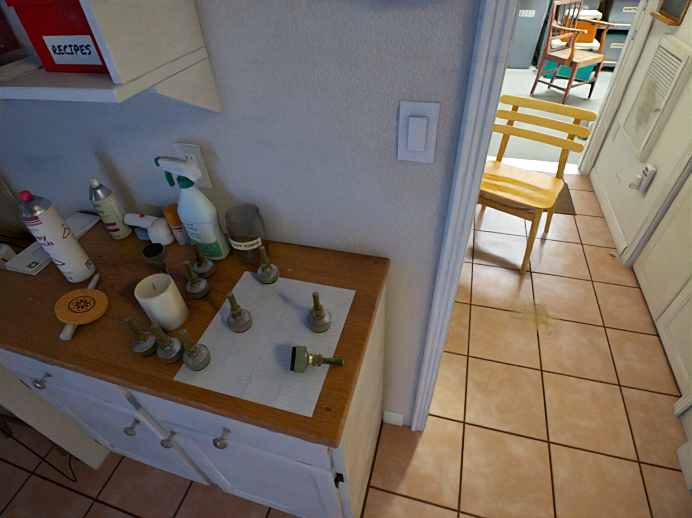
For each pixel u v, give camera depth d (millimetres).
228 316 756
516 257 2173
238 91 718
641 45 2188
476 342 1757
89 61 565
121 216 979
